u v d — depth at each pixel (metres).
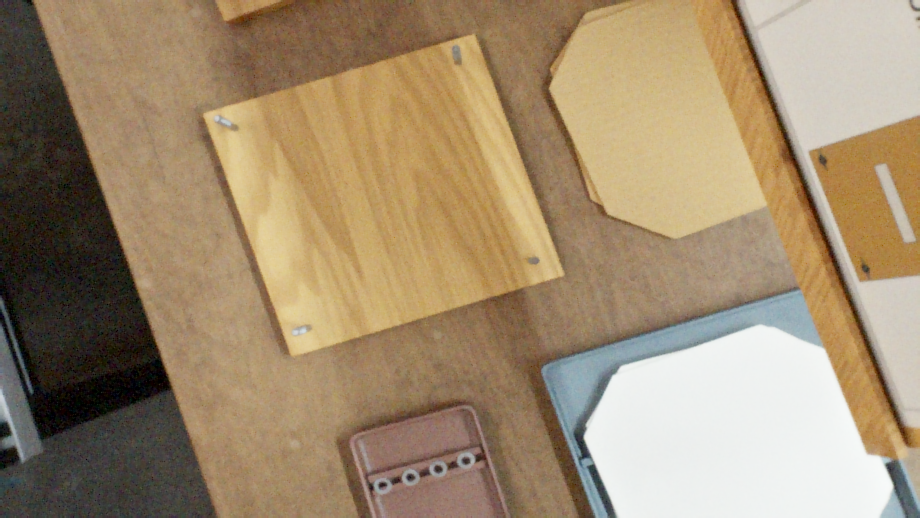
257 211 0.593
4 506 1.471
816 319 0.393
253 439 0.598
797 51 0.371
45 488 1.472
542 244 0.590
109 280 1.485
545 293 0.601
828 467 0.581
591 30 0.600
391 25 0.609
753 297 0.600
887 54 0.332
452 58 0.596
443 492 0.592
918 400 0.373
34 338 1.481
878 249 0.366
